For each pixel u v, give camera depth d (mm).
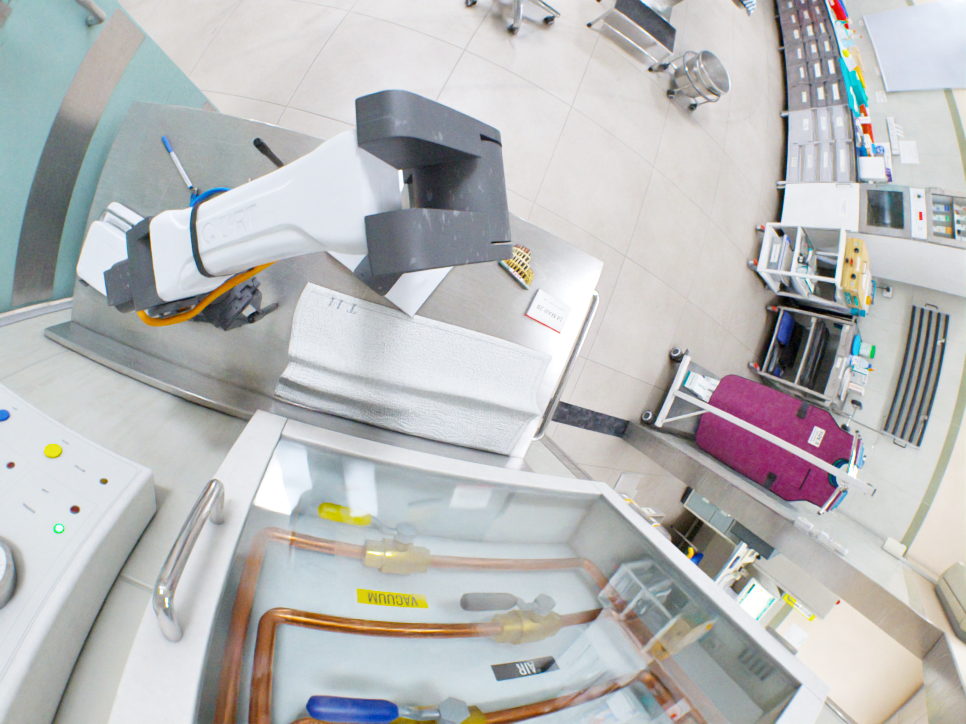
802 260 1615
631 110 1481
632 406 1979
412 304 600
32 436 135
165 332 484
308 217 148
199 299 305
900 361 1224
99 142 370
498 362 688
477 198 192
